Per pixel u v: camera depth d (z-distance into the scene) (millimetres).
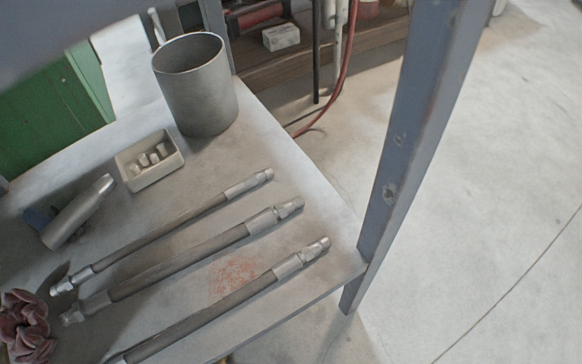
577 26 1568
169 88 495
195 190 527
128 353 365
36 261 464
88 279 445
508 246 806
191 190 528
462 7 142
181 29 738
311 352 701
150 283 422
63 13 63
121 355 363
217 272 447
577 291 706
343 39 1056
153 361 379
